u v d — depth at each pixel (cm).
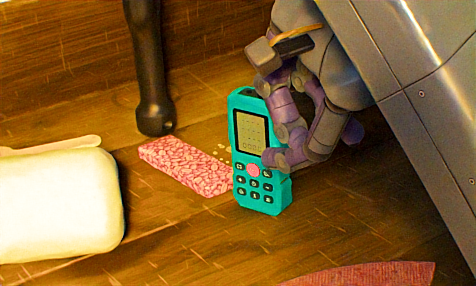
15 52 97.9
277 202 78.7
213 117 98.9
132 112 101.0
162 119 93.4
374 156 88.6
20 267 74.7
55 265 74.8
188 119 98.6
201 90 105.4
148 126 93.7
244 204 81.1
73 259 75.5
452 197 47.2
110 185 71.2
